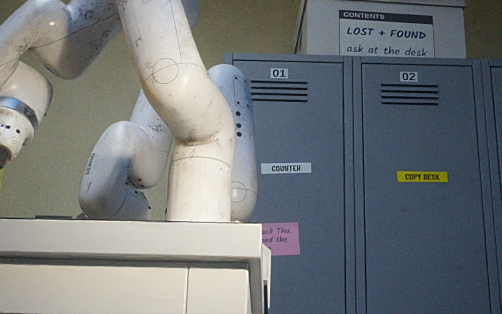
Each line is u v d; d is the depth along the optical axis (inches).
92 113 105.09
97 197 57.29
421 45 92.63
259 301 34.36
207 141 47.39
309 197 82.74
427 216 82.00
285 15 110.57
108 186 57.50
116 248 30.41
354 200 82.87
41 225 30.78
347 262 80.23
